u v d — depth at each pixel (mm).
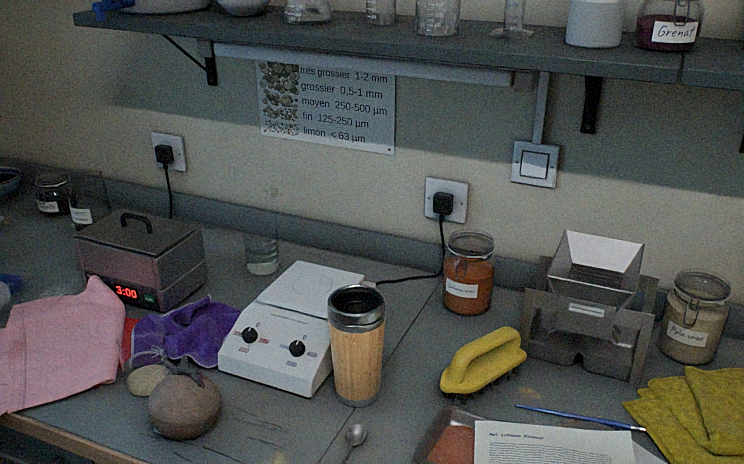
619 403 1018
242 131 1427
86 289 1254
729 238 1116
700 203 1110
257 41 1062
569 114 1134
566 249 1105
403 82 1231
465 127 1220
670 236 1154
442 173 1279
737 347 1141
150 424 978
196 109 1452
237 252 1436
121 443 945
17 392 1026
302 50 1118
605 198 1171
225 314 1177
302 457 922
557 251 1061
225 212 1524
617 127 1112
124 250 1190
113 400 1024
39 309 1218
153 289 1199
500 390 1044
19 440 1113
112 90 1526
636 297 1210
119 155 1605
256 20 1127
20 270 1369
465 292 1196
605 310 1009
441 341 1156
